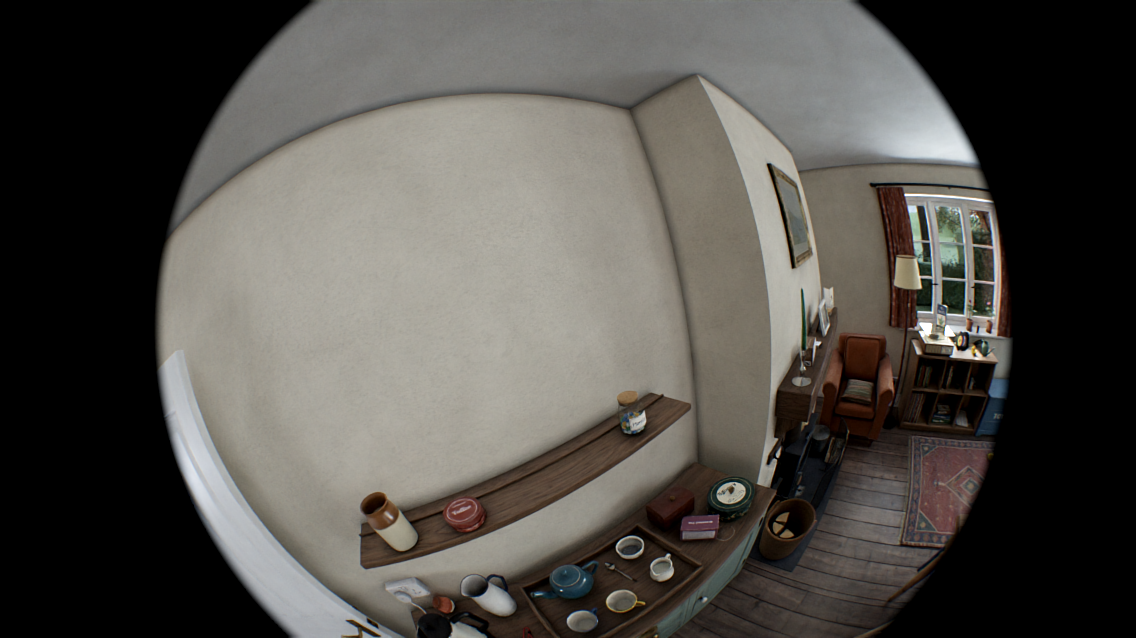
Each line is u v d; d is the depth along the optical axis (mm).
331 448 399
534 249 687
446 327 579
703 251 870
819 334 1100
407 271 519
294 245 332
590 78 590
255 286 261
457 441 595
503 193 628
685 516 816
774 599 594
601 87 653
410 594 411
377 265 476
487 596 453
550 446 738
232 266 192
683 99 652
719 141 643
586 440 750
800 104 589
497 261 637
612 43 411
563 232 728
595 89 663
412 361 536
